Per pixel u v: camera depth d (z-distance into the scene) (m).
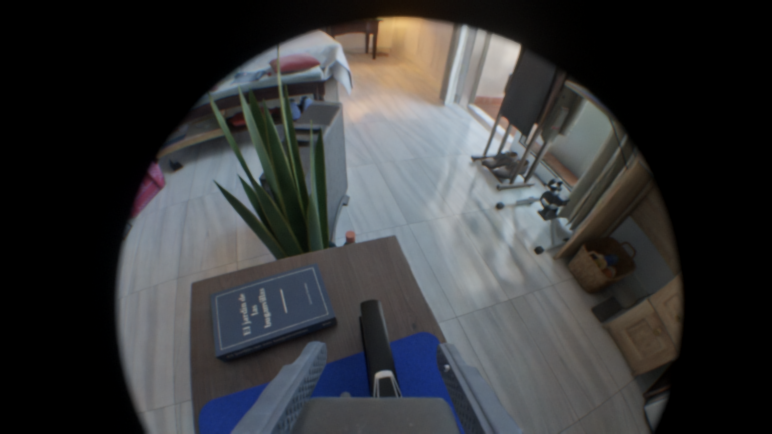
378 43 3.013
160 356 0.884
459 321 1.105
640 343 0.976
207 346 0.357
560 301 1.220
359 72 2.552
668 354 0.840
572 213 1.457
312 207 0.570
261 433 0.080
